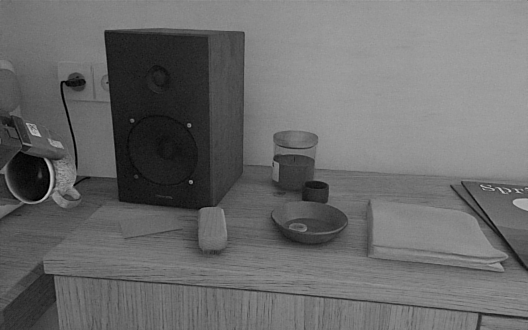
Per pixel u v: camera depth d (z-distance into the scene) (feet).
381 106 3.037
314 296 1.799
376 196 2.596
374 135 3.105
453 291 1.713
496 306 1.708
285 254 1.930
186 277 1.826
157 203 2.359
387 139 3.104
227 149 2.467
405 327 1.790
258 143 3.218
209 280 1.819
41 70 3.229
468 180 2.904
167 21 3.020
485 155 3.064
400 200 2.549
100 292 1.904
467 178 2.940
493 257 1.874
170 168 2.322
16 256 2.257
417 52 2.905
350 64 2.973
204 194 2.283
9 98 2.458
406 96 2.999
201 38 2.037
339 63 2.979
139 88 2.178
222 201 2.464
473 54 2.872
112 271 1.856
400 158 3.136
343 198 2.552
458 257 1.878
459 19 2.818
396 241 1.972
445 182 2.856
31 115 3.348
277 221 2.112
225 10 2.955
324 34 2.932
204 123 2.162
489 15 2.793
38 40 3.163
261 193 2.591
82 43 3.134
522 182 2.896
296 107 3.104
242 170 2.857
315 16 2.904
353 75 2.993
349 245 2.024
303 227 2.129
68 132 3.358
